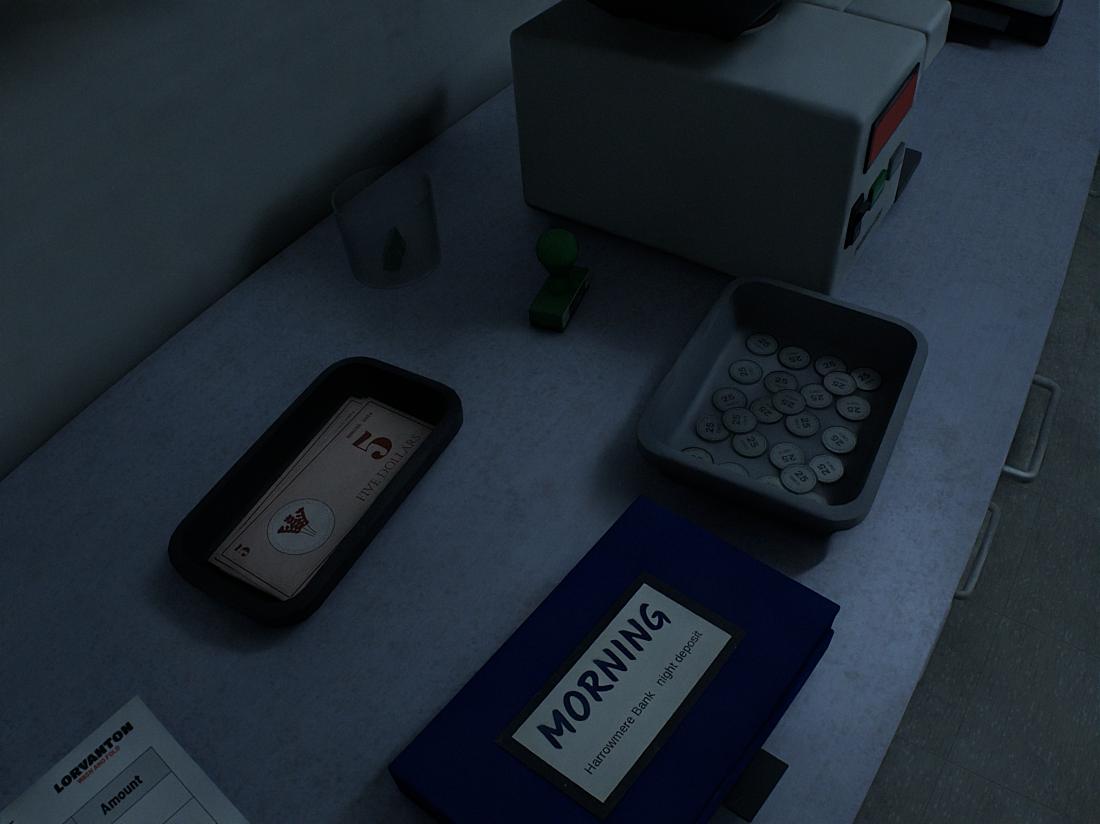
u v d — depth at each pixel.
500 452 0.592
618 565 0.486
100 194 0.595
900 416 0.539
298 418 0.592
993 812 1.218
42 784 0.443
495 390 0.631
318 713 0.472
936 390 0.605
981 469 0.555
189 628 0.512
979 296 0.671
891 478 0.556
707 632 0.453
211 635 0.508
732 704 0.426
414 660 0.492
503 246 0.746
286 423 0.584
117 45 0.555
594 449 0.589
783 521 0.529
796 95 0.562
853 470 0.558
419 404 0.609
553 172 0.726
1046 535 1.551
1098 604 1.440
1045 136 0.837
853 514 0.492
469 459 0.590
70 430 0.632
